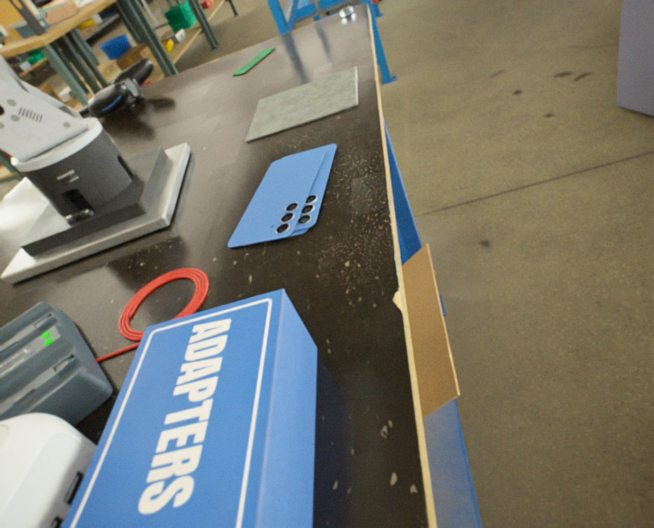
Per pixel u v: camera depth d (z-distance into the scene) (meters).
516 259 1.404
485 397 1.119
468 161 1.869
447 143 2.023
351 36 0.800
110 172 0.537
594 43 2.227
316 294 0.347
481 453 1.030
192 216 0.509
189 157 0.640
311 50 0.820
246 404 0.222
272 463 0.204
